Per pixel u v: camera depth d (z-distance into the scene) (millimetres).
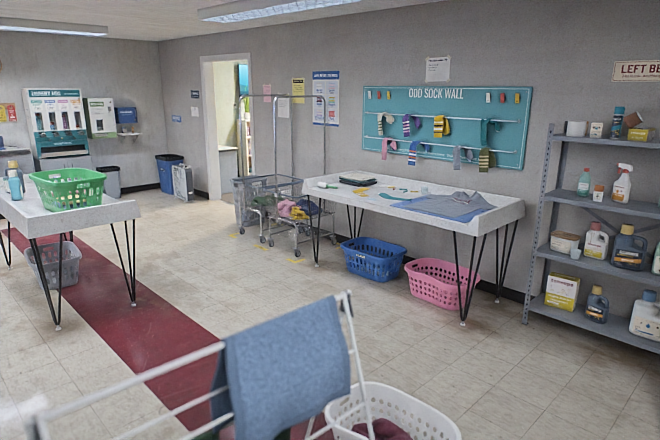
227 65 8556
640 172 3078
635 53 2973
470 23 3720
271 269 4555
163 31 6176
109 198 3927
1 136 6295
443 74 3977
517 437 2390
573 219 3441
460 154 3988
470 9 3698
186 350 3157
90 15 4781
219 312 3688
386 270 4212
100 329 3422
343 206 5178
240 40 5959
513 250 3828
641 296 3215
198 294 4003
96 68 7021
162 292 4038
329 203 5335
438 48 3966
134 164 7722
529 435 2404
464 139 3934
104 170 7088
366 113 4656
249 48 5856
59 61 6662
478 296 3994
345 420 2505
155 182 8041
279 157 5842
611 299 3358
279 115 5677
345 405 2348
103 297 3937
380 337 3334
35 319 3562
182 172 7045
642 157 3054
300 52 5201
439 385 2802
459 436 2054
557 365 3010
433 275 4183
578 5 3151
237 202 6050
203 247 5162
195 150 7362
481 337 3341
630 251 2988
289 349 1446
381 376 2886
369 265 4602
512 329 3453
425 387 2783
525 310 3498
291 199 5830
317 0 3395
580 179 3195
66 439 2360
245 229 5816
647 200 3080
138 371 2923
